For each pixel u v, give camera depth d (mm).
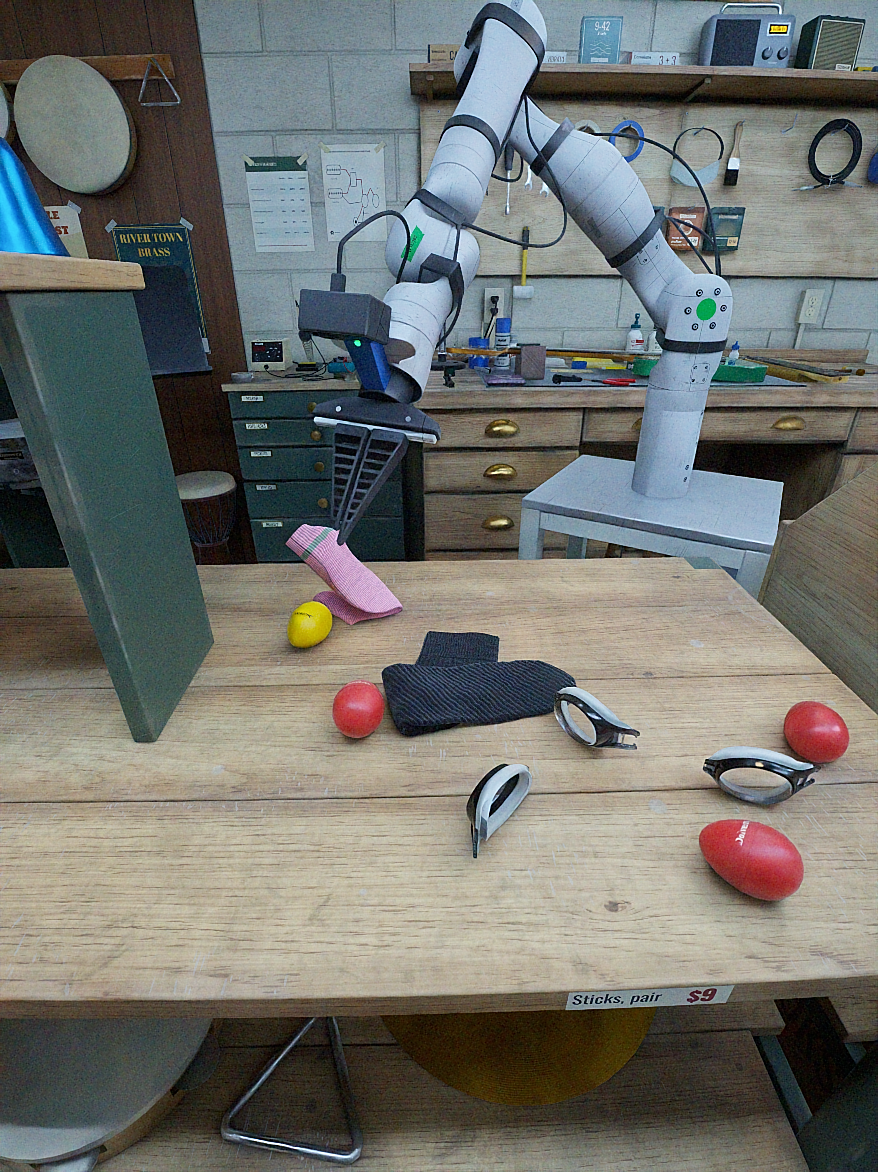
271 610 601
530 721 444
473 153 609
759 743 419
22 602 621
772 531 787
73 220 1876
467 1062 535
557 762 405
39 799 377
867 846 339
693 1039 554
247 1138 482
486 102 616
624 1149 481
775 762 351
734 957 283
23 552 2131
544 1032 551
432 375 1813
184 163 1810
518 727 438
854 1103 416
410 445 2284
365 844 346
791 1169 465
